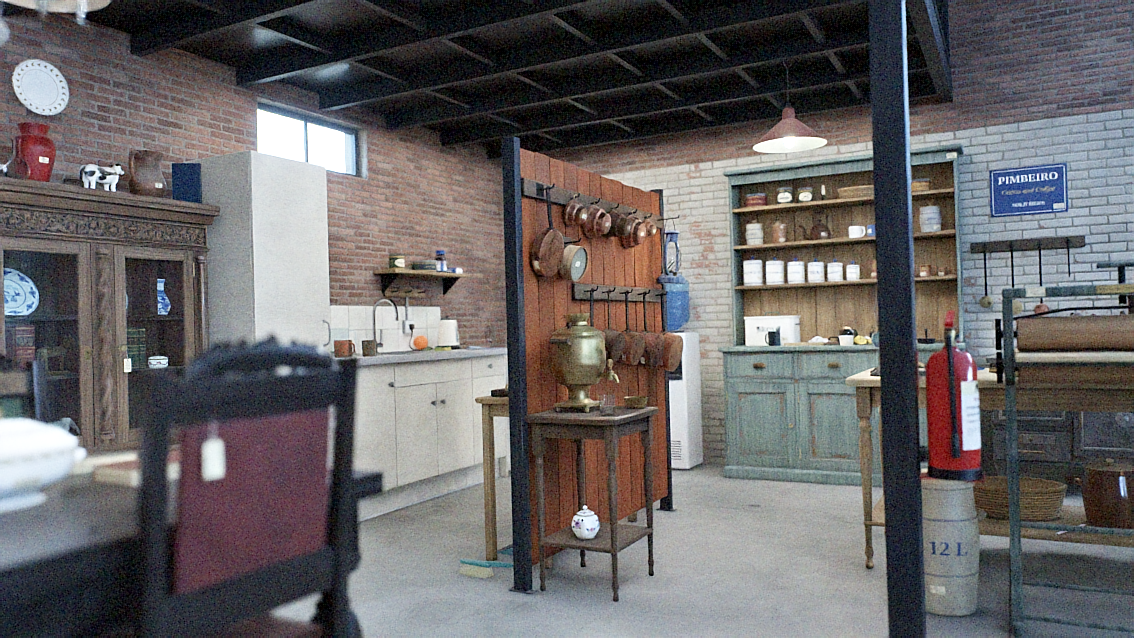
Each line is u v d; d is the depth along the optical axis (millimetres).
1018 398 3179
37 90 3602
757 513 4495
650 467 3424
